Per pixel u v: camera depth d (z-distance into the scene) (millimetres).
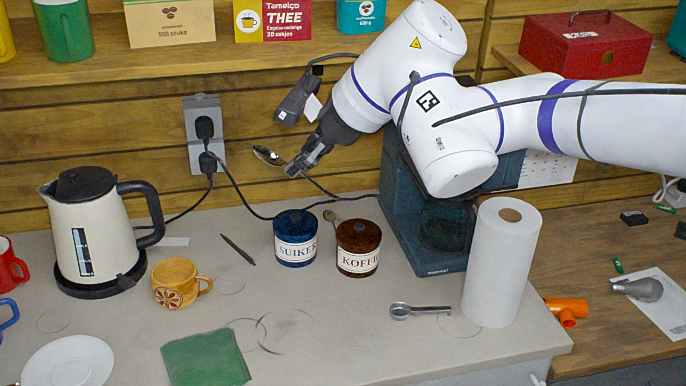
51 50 981
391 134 1354
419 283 1311
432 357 1154
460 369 1149
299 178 1506
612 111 711
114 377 1095
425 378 1138
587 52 1246
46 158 1317
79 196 1149
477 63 1489
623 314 1453
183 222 1451
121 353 1138
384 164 1429
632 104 692
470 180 828
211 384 1060
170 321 1204
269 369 1120
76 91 1252
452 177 794
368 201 1541
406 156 1278
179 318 1211
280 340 1175
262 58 1034
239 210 1495
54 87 1237
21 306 1224
